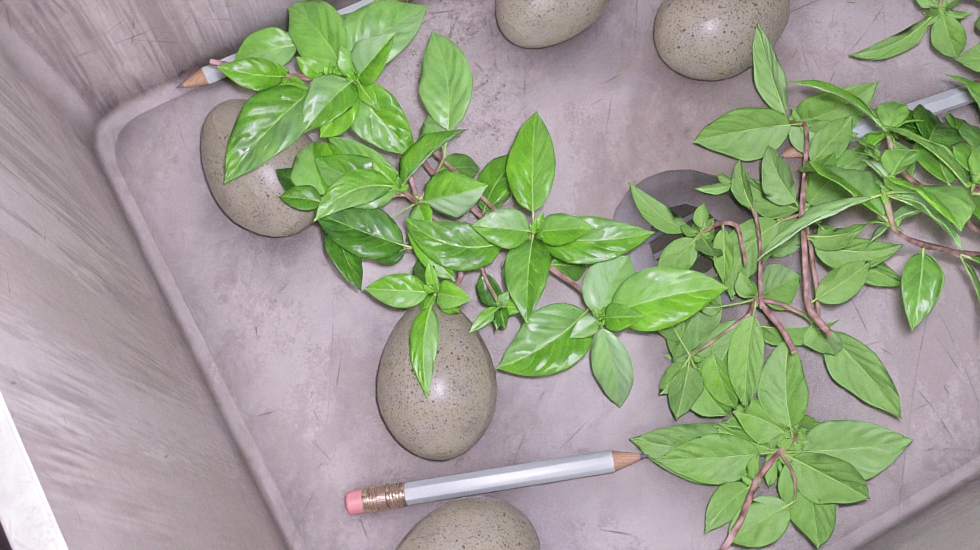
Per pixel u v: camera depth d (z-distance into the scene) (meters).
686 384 0.573
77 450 0.333
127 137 0.647
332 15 0.575
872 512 0.585
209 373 0.603
